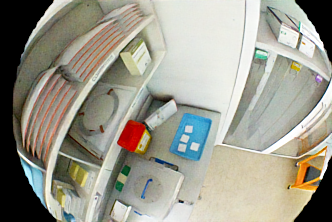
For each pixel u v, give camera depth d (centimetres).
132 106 44.2
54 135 19.9
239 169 142.1
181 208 62.9
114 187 75.5
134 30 35.2
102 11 42.1
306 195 73.5
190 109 96.4
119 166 80.4
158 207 55.0
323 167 38.7
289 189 102.3
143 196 58.7
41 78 16.7
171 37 53.3
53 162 17.9
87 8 33.8
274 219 84.2
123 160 84.0
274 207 97.3
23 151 9.9
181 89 85.7
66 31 30.4
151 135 91.6
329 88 26.0
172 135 88.7
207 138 82.9
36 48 19.4
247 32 37.7
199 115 92.5
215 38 46.4
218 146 163.9
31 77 21.6
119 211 61.1
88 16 36.7
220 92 74.4
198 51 55.4
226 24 39.0
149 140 87.3
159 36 50.2
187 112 95.6
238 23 36.5
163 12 42.8
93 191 30.0
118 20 33.5
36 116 14.7
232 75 59.9
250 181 130.1
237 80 60.8
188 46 54.8
